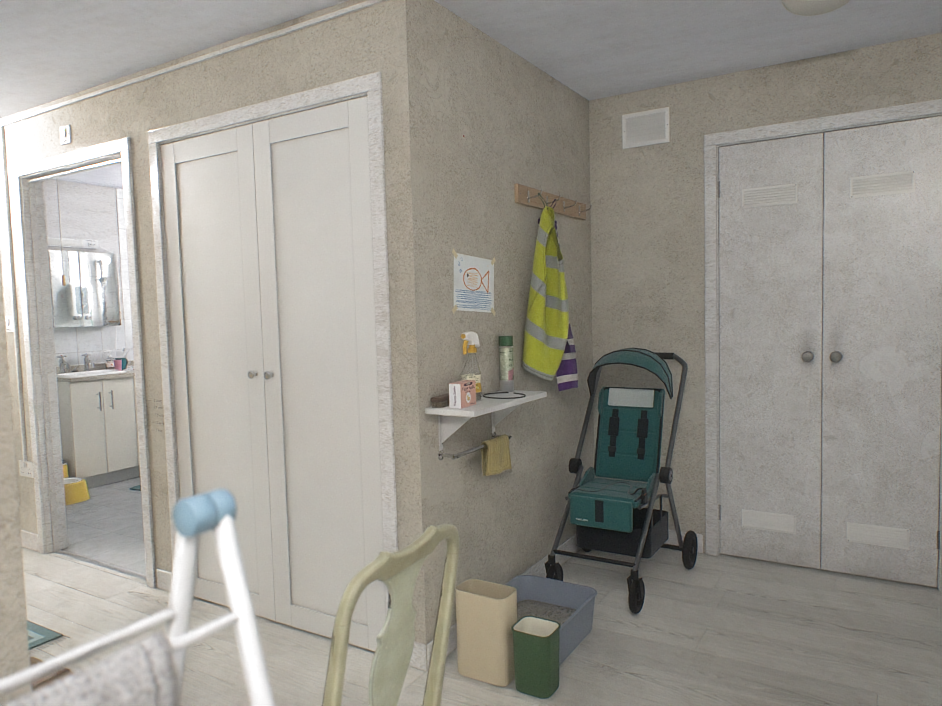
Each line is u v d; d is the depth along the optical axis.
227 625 0.457
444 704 2.192
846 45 2.919
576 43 2.816
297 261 2.595
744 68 3.172
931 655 2.411
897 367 2.968
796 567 3.238
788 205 3.146
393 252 2.346
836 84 3.011
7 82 3.094
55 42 2.663
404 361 2.355
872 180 2.963
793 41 2.858
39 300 3.647
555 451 3.296
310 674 2.396
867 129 2.964
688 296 3.407
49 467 3.700
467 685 2.299
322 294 2.541
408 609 1.097
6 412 0.766
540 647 2.190
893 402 2.985
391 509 2.413
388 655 1.070
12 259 3.674
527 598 2.837
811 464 3.172
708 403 3.379
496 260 2.785
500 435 2.757
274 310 2.666
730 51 2.952
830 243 3.068
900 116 2.885
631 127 3.491
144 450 3.155
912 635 2.557
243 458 2.835
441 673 1.233
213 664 2.483
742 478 3.335
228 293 2.812
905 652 2.436
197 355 2.943
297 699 2.243
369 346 2.431
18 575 0.779
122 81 3.069
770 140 3.166
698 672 2.341
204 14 2.452
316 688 2.306
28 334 3.623
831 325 3.089
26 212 3.598
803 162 3.101
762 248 3.216
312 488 2.638
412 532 2.389
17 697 0.779
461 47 2.542
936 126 2.836
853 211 3.013
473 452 2.649
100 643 0.429
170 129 2.897
